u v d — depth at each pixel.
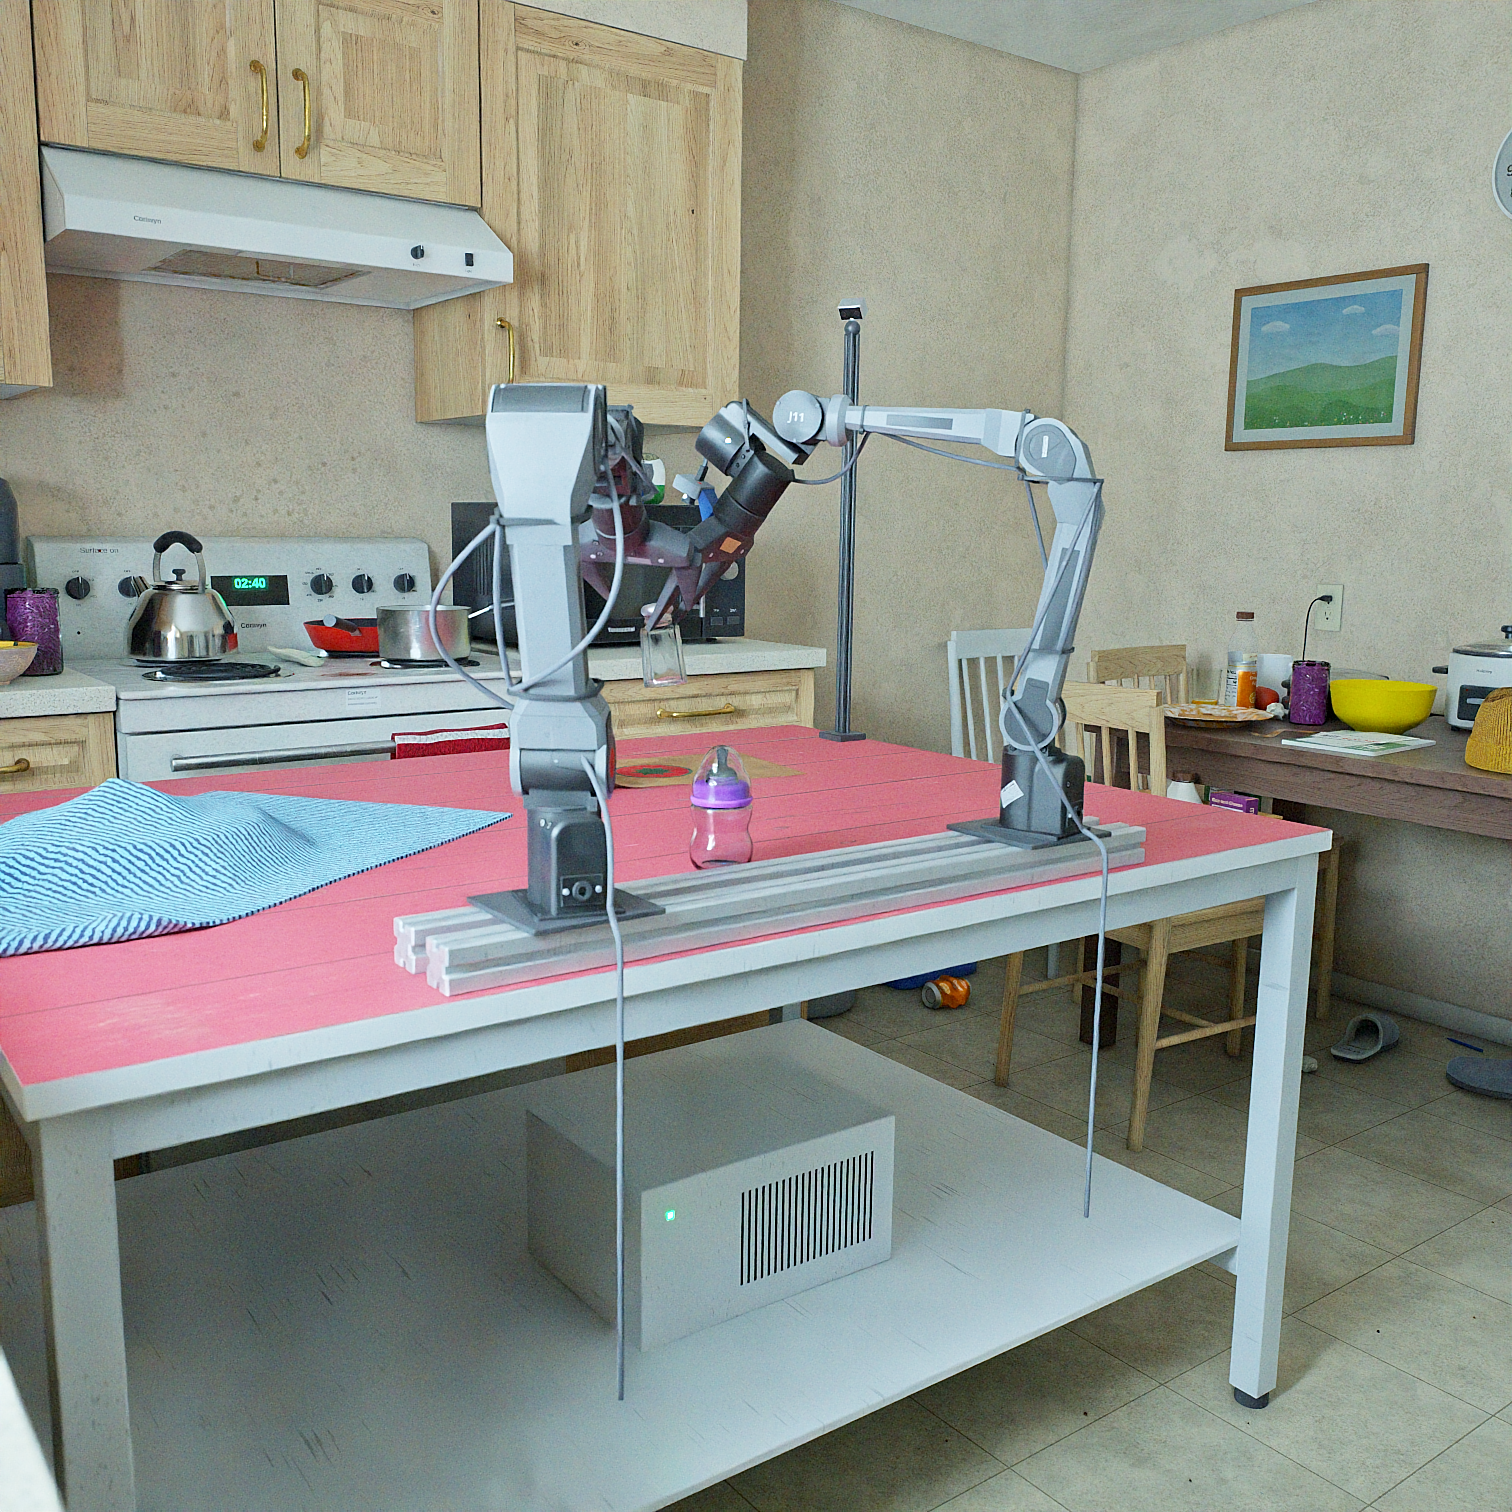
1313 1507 1.736
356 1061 1.093
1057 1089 3.022
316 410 2.913
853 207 3.655
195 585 2.537
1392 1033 3.268
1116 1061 3.186
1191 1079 3.087
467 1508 1.371
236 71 2.422
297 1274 1.791
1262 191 3.639
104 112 2.312
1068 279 4.155
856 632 3.857
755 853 1.644
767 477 1.588
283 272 2.657
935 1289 1.777
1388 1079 3.101
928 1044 3.275
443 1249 1.858
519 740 1.193
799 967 1.340
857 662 3.874
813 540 3.726
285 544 2.851
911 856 1.500
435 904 1.407
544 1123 1.783
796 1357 1.628
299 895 1.425
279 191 2.472
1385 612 3.473
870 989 3.658
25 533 2.626
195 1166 2.085
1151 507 3.994
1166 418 3.929
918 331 3.842
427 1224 1.923
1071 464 1.468
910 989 3.662
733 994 1.298
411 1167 2.092
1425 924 3.459
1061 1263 1.844
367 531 3.011
